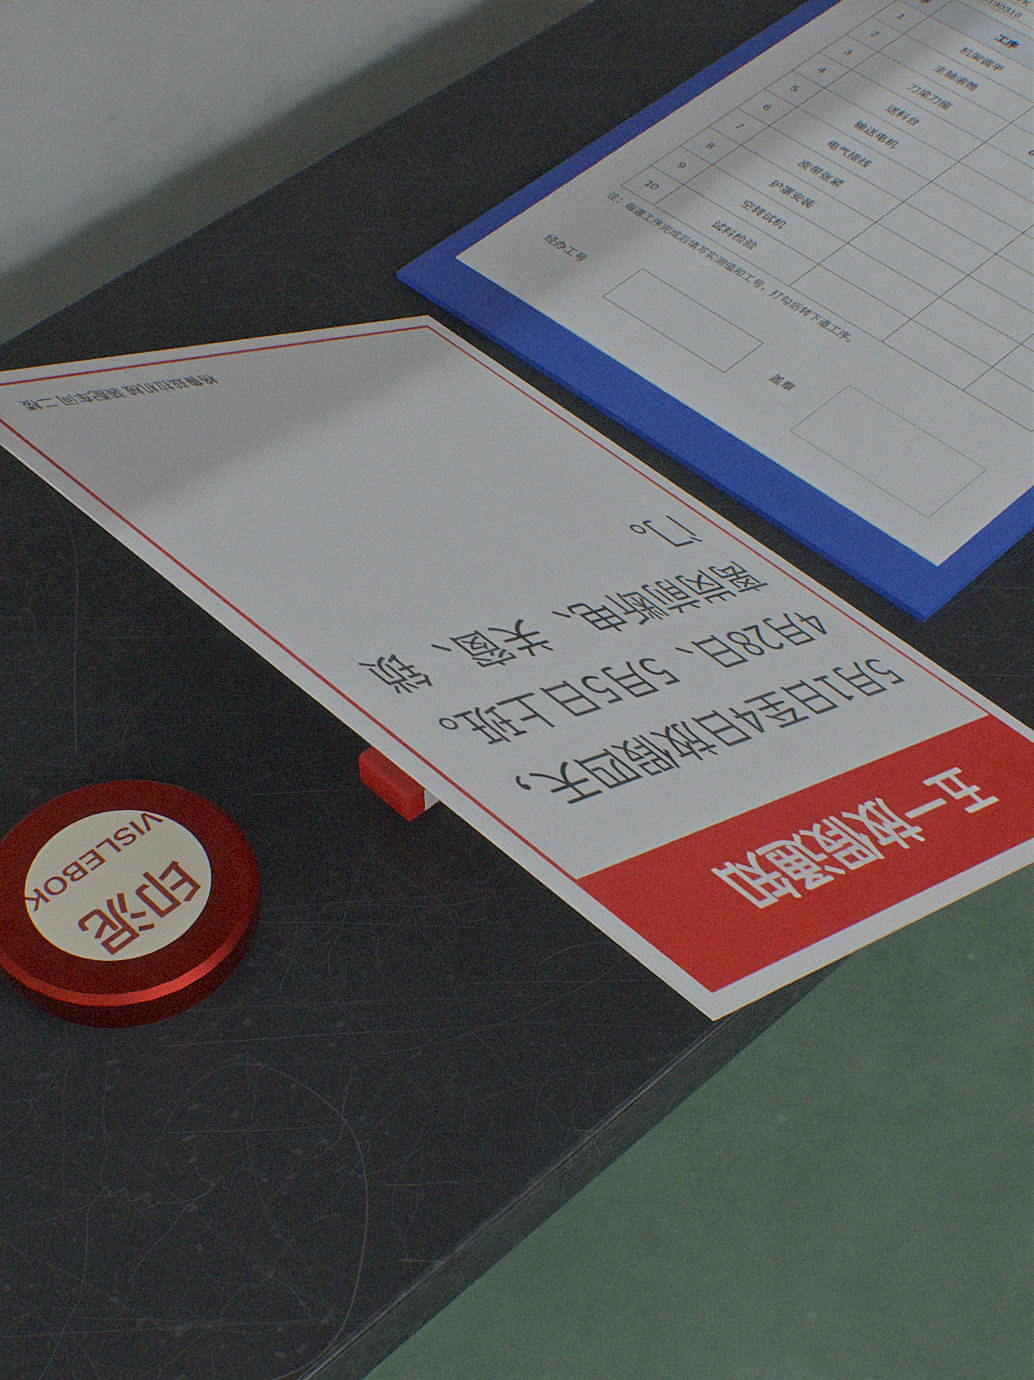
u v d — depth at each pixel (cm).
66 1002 68.7
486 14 112.7
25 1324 64.3
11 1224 66.1
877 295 88.5
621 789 66.0
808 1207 91.1
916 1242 90.2
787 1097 94.0
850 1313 88.5
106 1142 67.7
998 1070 94.7
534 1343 87.8
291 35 104.7
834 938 63.3
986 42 97.8
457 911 72.4
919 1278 89.3
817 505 82.2
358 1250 65.6
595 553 77.0
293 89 106.6
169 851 71.5
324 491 74.7
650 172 92.8
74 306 88.8
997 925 98.9
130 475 71.7
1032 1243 90.2
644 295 88.5
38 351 87.4
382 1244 65.7
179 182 104.8
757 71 96.7
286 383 80.0
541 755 66.2
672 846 64.5
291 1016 70.2
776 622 77.0
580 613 73.4
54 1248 65.7
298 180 93.2
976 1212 90.9
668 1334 88.0
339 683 65.9
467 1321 88.3
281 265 90.2
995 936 98.5
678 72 97.2
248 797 75.0
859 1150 92.6
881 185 92.3
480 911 72.4
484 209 92.1
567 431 83.8
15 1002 70.5
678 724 69.8
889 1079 94.5
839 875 65.9
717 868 64.3
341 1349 63.9
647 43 98.4
